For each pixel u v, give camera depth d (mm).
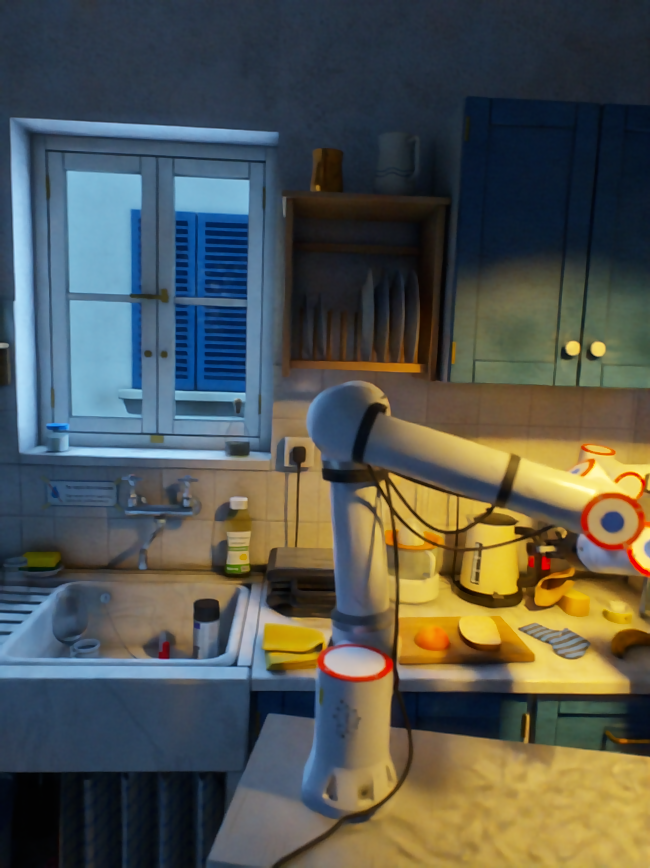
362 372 1839
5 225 1750
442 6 1727
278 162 1760
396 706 1339
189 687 1284
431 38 1736
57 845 1718
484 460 902
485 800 1019
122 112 1725
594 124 1467
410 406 1858
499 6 1734
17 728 1278
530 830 959
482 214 1482
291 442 1813
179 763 1304
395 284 1641
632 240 1513
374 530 1087
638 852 926
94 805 1342
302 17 1714
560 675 1353
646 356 1551
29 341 1872
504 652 1403
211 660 1363
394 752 1130
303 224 1785
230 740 1303
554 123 1462
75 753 1291
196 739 1299
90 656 1649
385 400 1122
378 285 1652
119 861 1454
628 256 1517
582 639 1486
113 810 1419
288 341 1579
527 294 1518
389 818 972
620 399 1884
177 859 1404
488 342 1529
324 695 977
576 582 1904
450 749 1144
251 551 1894
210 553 1889
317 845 915
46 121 1734
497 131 1466
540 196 1489
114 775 1413
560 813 997
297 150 1758
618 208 1501
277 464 1863
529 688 1331
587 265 1516
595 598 1785
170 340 1942
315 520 1891
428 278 1648
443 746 1152
